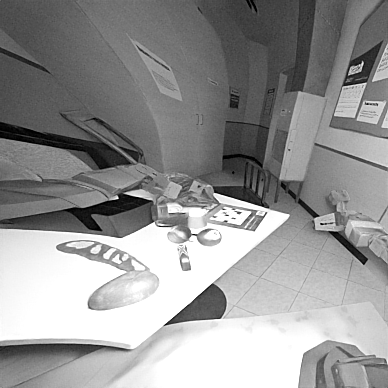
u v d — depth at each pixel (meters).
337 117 1.985
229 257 0.615
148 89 2.052
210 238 0.605
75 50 2.046
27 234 0.575
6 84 2.158
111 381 0.439
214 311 1.091
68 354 0.923
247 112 4.387
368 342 0.562
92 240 0.541
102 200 0.359
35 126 2.216
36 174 0.654
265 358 0.471
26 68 2.198
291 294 1.344
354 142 1.820
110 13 1.954
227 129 4.166
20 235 0.572
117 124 2.336
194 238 0.666
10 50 2.177
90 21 1.891
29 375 0.902
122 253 0.503
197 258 0.582
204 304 1.112
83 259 0.506
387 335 0.594
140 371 0.442
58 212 0.538
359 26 1.706
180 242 0.598
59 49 2.092
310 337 0.549
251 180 2.125
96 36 1.924
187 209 0.834
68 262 0.498
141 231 0.634
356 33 1.746
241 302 1.206
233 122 4.224
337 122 1.992
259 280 1.404
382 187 1.578
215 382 0.430
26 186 0.333
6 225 0.578
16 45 2.191
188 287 0.479
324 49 1.854
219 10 3.348
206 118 2.717
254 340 0.508
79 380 0.446
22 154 0.969
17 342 0.394
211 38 2.515
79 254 0.502
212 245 0.621
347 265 1.757
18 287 0.454
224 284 1.309
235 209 0.909
